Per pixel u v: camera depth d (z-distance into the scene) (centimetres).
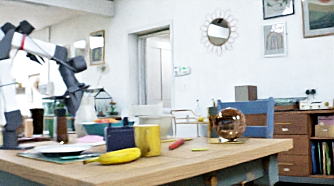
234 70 445.1
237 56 443.4
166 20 507.1
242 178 125.3
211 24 464.7
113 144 116.4
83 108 173.8
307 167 339.6
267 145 127.2
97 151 119.9
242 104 201.8
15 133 122.9
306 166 340.1
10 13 569.6
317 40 389.6
